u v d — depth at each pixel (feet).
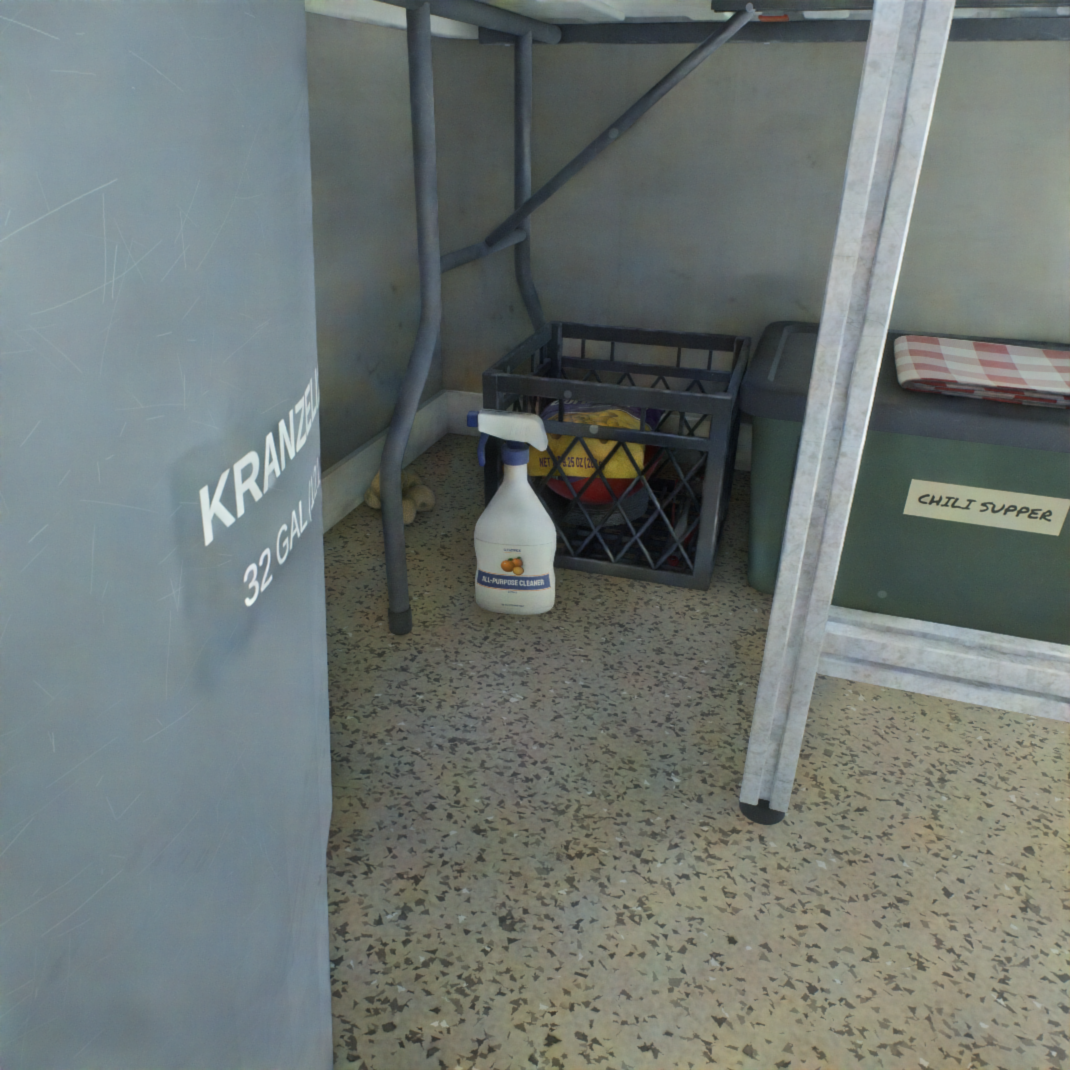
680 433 3.498
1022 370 3.505
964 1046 1.955
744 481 4.927
